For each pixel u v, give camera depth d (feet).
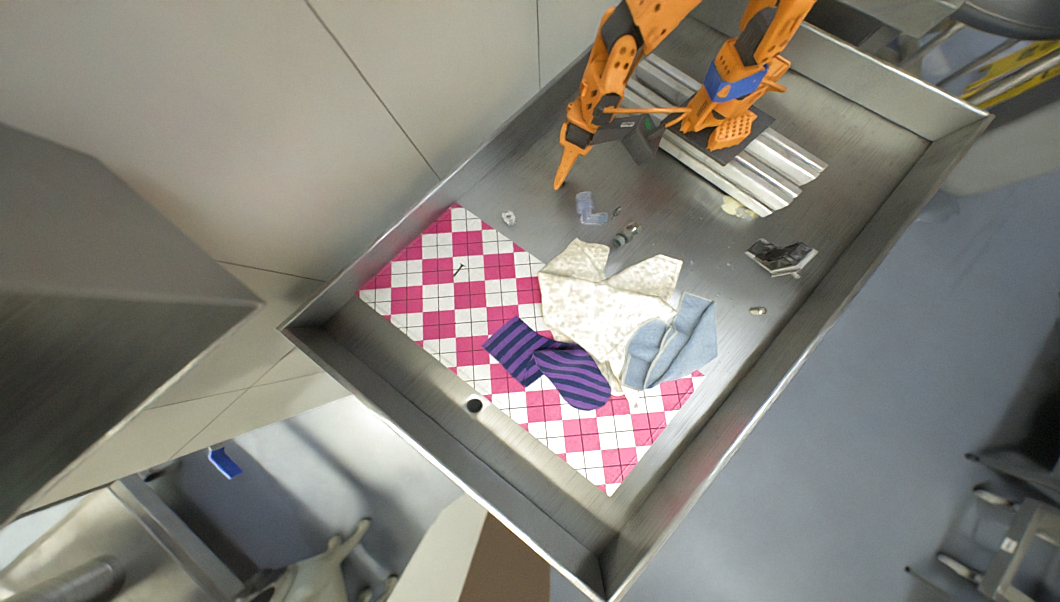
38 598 2.226
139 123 0.506
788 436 3.390
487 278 1.156
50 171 0.381
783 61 0.882
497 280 1.155
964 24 2.828
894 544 3.155
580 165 1.252
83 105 0.451
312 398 1.833
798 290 1.131
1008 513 3.220
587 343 0.953
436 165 1.155
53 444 0.387
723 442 0.914
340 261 1.134
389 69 0.757
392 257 1.163
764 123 1.103
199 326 0.421
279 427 3.408
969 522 3.201
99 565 2.553
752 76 0.768
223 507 3.228
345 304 1.152
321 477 3.294
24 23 0.375
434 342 1.101
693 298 1.127
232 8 0.493
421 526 3.189
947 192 4.081
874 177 1.217
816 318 1.000
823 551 3.140
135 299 0.430
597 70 0.719
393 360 1.106
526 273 1.161
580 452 1.019
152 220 0.434
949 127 1.171
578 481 1.015
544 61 1.198
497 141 1.137
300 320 1.014
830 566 3.110
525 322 1.118
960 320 3.688
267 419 1.592
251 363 1.168
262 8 0.518
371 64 0.716
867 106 1.272
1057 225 3.973
